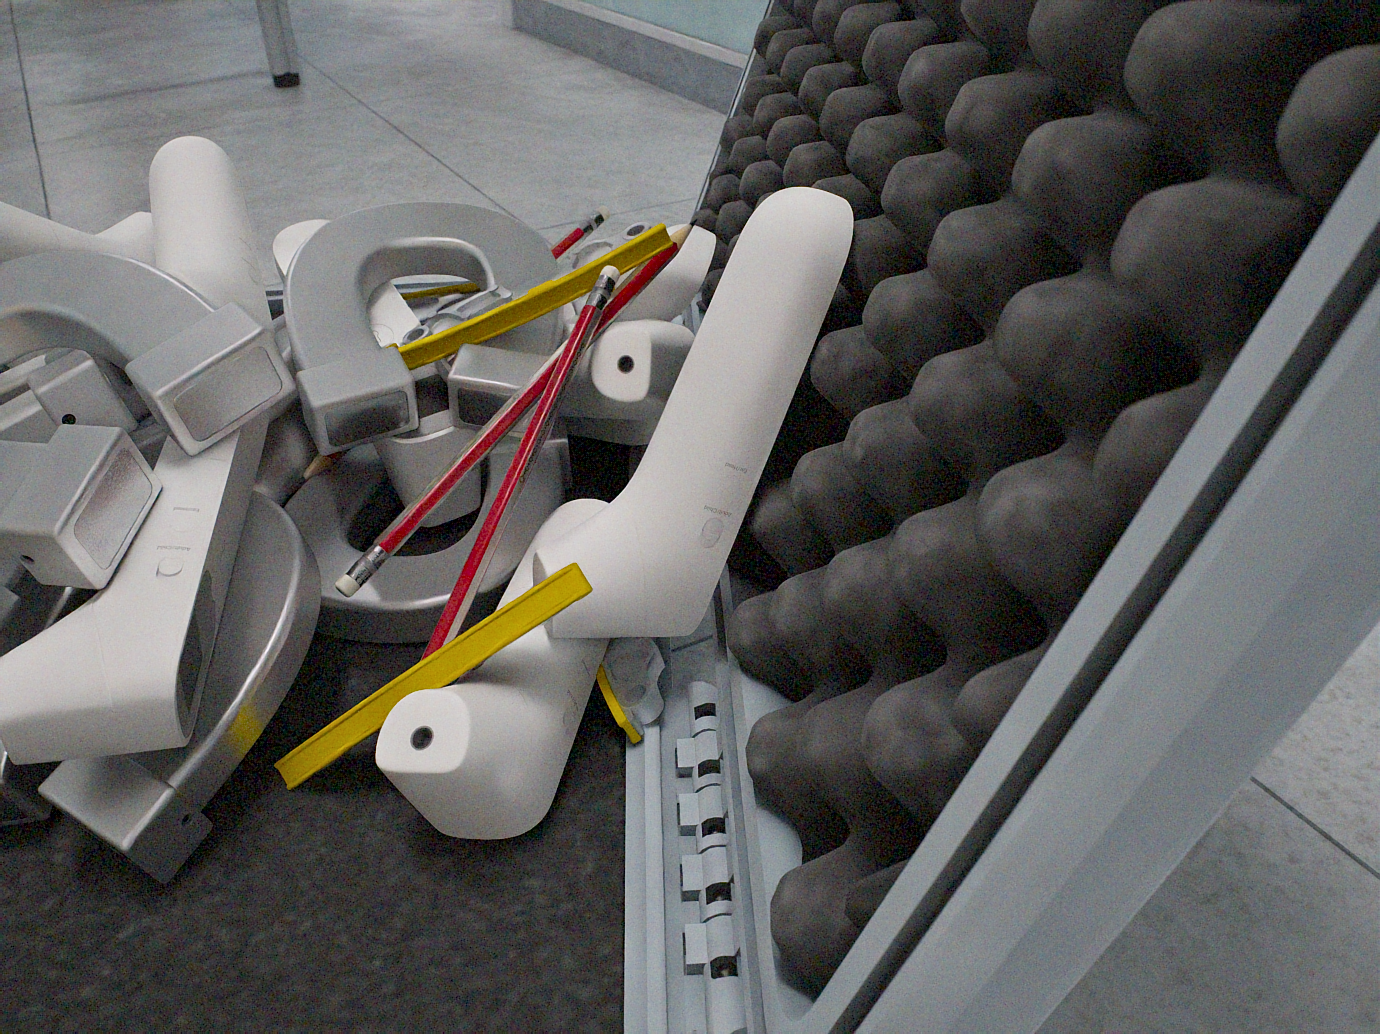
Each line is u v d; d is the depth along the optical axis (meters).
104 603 0.291
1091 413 0.199
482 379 0.402
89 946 0.294
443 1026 0.272
